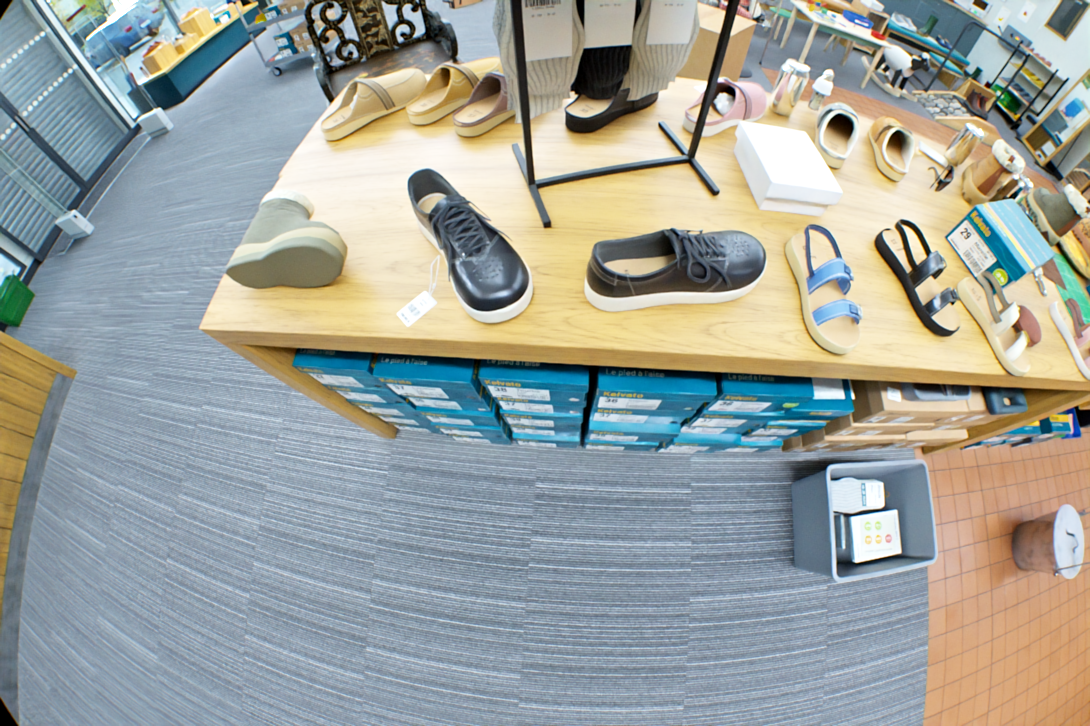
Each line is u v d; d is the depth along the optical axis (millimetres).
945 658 825
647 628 984
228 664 856
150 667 786
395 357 700
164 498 1091
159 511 1066
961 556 982
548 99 528
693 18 448
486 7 2984
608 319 498
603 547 1091
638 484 1170
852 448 1141
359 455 1204
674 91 755
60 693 595
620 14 427
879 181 651
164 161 2171
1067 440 1126
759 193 580
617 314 501
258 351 602
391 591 1023
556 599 1026
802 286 508
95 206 2043
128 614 862
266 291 528
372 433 1237
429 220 476
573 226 566
